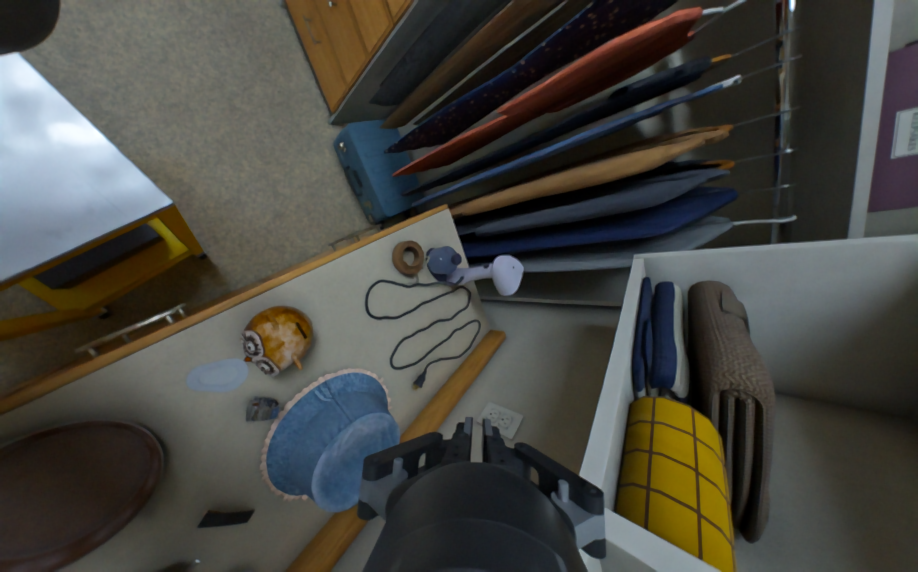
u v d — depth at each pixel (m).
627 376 0.301
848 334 0.363
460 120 0.977
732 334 0.290
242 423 0.421
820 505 0.317
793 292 0.384
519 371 0.758
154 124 0.912
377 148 1.387
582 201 0.682
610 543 0.166
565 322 0.895
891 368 0.348
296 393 0.486
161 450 0.334
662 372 0.307
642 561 0.152
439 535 0.056
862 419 0.376
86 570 0.294
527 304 1.108
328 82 1.232
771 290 0.401
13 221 0.270
